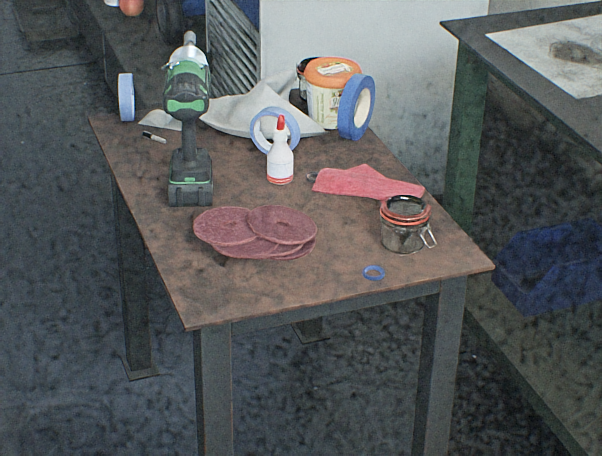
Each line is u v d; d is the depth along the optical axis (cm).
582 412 217.6
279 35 269.3
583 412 217.7
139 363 255.1
